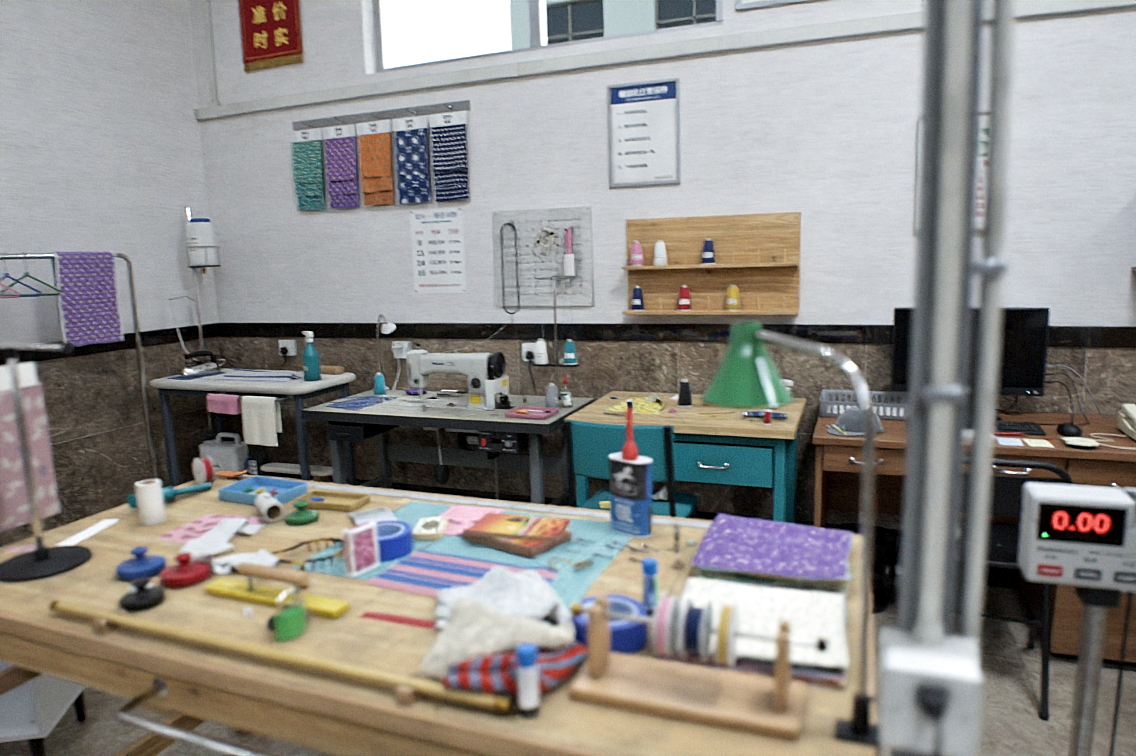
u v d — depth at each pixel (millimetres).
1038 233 2820
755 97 3110
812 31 2966
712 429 2689
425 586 1373
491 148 3575
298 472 3778
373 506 1846
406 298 3879
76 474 3560
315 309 4101
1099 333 2773
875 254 3041
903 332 2903
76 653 1293
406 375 3931
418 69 3647
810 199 3097
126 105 3763
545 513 1760
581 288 3507
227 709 1172
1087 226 2757
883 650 757
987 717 2198
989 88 695
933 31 685
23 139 3290
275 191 4073
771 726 911
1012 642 2615
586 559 1415
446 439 3905
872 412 853
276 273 4159
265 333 4218
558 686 1042
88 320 3329
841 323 3132
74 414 3543
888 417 2829
